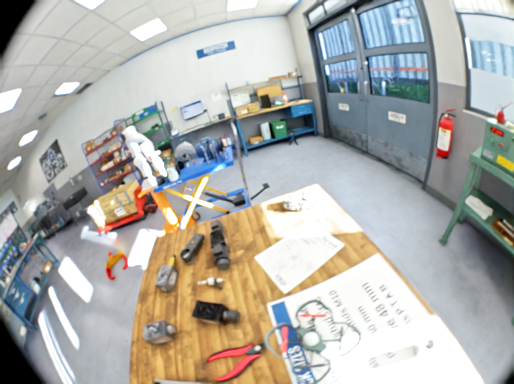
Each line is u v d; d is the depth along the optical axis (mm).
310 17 2443
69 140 2497
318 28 2453
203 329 307
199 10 1870
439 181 1403
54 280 1167
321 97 3390
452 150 1134
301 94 3978
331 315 277
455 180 1177
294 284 385
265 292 381
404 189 1790
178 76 3054
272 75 3633
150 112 2917
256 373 213
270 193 2364
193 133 3413
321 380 166
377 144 2463
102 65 1854
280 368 218
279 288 384
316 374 193
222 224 596
